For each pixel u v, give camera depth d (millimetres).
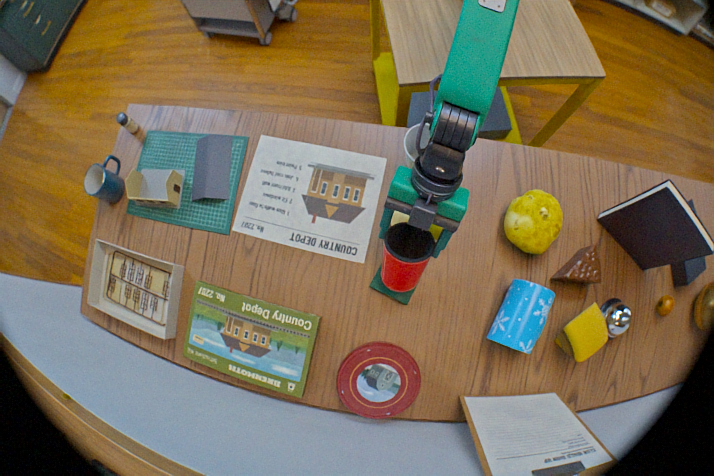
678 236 439
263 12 1615
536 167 710
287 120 783
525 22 800
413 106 1339
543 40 779
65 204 1593
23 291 593
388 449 440
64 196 1610
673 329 538
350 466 369
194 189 737
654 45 1689
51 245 1516
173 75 1791
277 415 526
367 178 728
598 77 746
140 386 453
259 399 590
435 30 800
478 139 740
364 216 704
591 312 519
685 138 1459
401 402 529
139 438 285
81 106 1808
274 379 577
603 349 562
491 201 695
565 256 643
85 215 1560
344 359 576
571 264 596
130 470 155
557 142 1516
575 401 531
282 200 725
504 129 1287
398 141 750
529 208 606
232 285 675
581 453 309
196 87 1746
